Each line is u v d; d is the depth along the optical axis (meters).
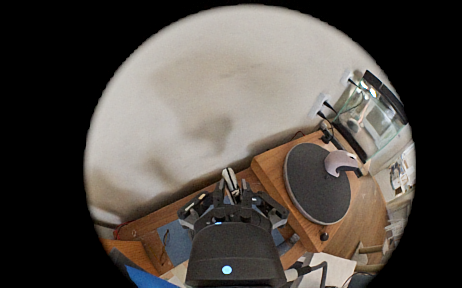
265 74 0.185
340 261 0.309
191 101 0.161
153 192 0.283
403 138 0.695
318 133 0.490
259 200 0.165
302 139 0.436
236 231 0.072
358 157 0.454
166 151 0.212
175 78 0.111
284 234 0.321
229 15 0.054
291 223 0.308
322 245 0.246
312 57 0.172
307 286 0.254
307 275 0.281
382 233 0.969
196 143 0.252
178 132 0.197
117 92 0.059
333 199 0.300
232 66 0.143
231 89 0.184
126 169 0.161
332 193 0.310
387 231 0.996
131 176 0.183
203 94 0.163
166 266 0.202
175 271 0.133
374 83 0.204
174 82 0.116
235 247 0.060
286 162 0.335
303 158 0.354
